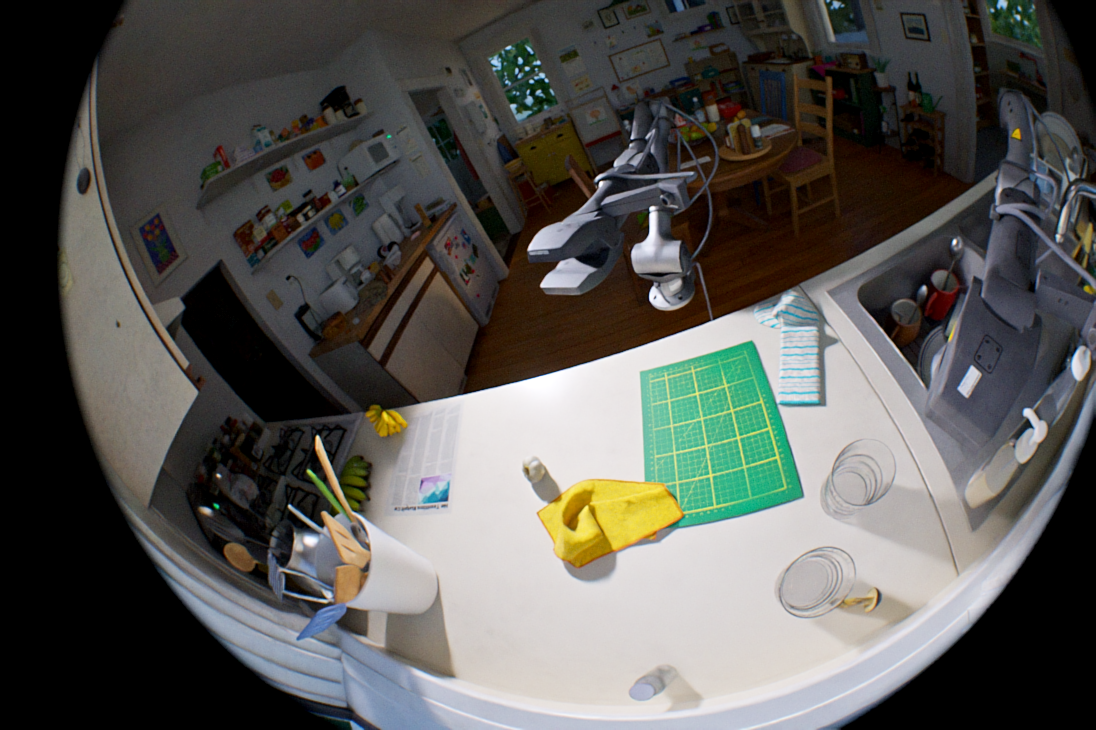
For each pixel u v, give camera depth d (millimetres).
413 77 2551
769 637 151
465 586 328
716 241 2366
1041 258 118
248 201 1264
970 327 105
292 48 1372
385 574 254
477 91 4322
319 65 1944
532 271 3165
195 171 851
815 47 2790
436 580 335
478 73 4359
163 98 470
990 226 440
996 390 70
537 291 2828
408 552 340
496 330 2590
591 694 141
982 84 1424
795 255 1879
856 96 2320
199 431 568
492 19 3763
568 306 2473
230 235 1101
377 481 569
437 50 3309
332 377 1551
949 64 1091
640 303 2136
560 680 168
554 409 608
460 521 445
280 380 2290
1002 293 92
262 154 1193
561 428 564
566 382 656
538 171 4779
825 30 2484
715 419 457
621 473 447
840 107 2900
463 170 6161
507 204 4024
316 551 259
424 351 1820
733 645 162
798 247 1920
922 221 518
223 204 1067
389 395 1602
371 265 2193
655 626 224
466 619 271
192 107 766
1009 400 57
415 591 280
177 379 202
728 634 180
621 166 566
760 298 1751
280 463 723
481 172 3784
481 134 3962
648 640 207
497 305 2909
